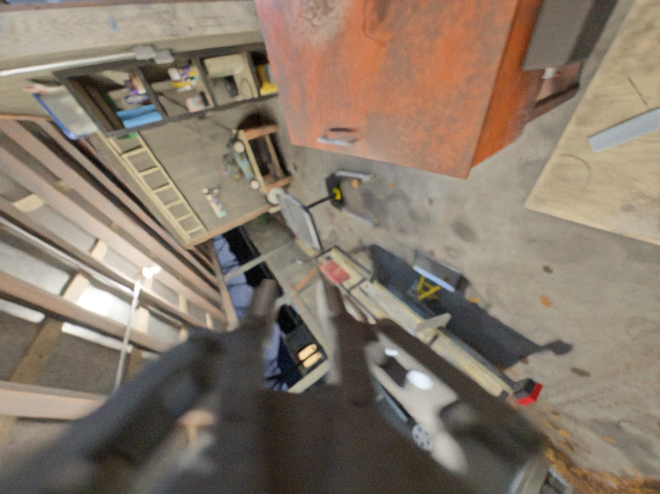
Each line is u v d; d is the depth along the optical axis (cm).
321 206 303.4
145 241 267.2
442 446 5.2
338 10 37.6
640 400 88.3
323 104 56.3
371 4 32.2
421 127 36.6
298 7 45.2
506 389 102.2
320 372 256.2
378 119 43.7
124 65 119.6
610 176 19.3
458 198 120.5
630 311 78.1
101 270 162.9
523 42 24.9
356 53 39.4
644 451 96.2
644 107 15.8
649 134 16.3
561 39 22.5
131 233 253.1
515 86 29.6
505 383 104.2
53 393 85.0
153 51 109.7
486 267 126.9
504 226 105.8
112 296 169.9
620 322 82.4
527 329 122.4
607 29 53.3
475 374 117.0
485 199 107.5
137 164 260.5
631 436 98.4
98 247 186.0
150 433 5.1
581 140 19.8
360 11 34.3
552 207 24.6
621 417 98.6
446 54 27.7
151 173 274.2
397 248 198.6
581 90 62.8
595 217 21.7
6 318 96.6
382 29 33.0
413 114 36.6
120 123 180.5
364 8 33.5
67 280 140.3
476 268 133.7
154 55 112.1
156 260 278.6
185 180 303.6
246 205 382.9
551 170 23.0
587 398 109.4
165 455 125.7
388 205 178.2
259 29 125.9
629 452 102.7
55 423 89.7
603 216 21.1
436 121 33.8
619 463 110.2
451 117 31.5
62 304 114.2
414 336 7.8
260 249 508.7
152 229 312.4
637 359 82.8
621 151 18.0
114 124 162.1
